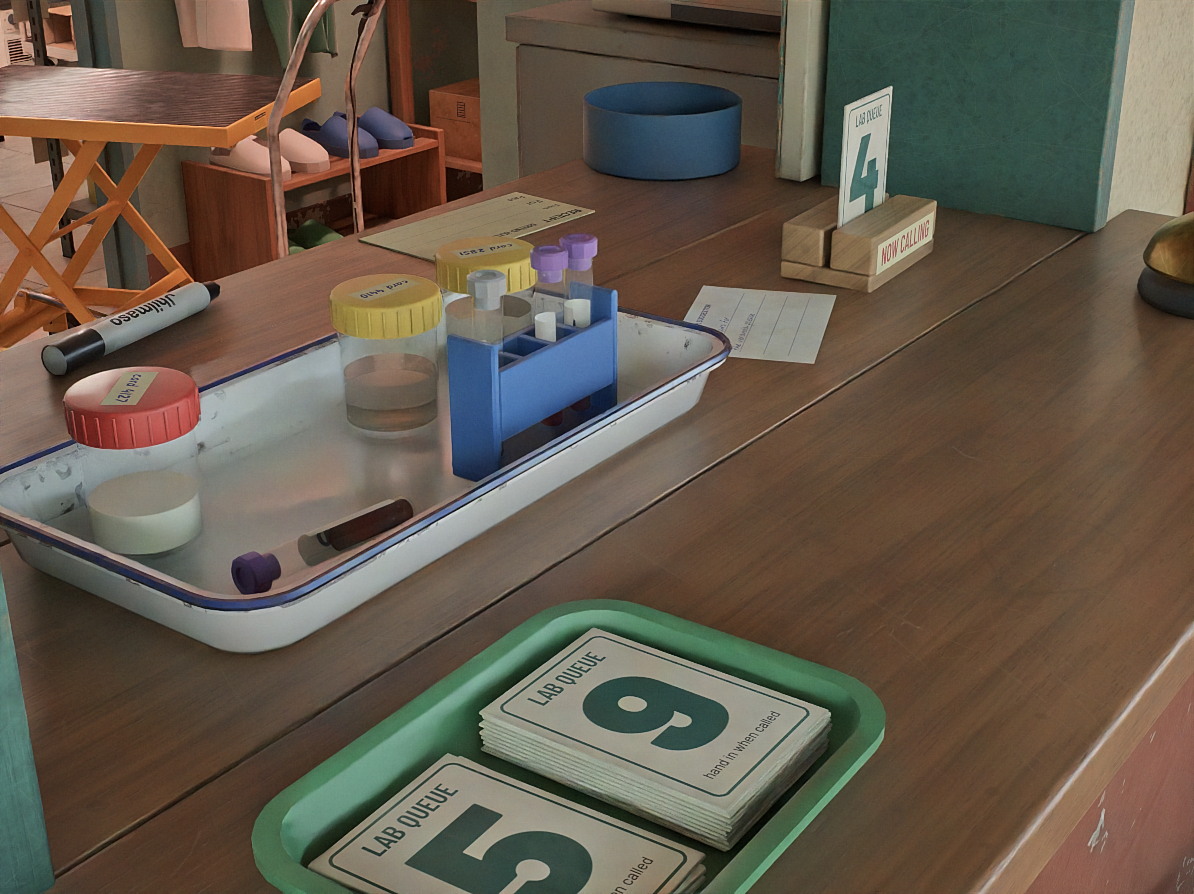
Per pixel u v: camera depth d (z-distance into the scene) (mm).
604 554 620
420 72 4528
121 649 558
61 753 502
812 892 442
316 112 4248
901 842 461
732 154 1133
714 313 866
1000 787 485
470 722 502
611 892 425
